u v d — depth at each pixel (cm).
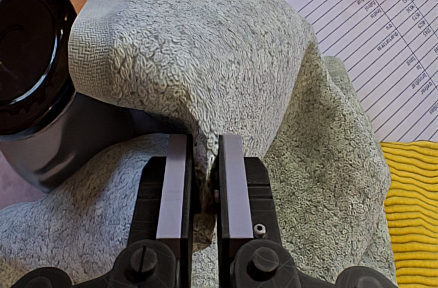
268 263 7.2
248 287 7.0
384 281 7.1
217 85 10.9
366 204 19.6
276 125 16.3
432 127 24.9
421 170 23.8
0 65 16.2
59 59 16.2
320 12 27.2
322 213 19.7
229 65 11.7
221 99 11.3
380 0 27.4
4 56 16.3
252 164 10.6
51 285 6.7
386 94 25.6
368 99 25.5
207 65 10.7
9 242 17.9
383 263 20.8
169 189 9.1
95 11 11.1
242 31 13.4
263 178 10.2
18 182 24.7
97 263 15.6
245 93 12.9
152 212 9.2
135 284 7.0
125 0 12.1
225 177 9.5
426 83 25.7
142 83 9.9
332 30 26.9
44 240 17.0
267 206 9.4
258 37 14.1
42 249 17.0
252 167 10.5
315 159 20.8
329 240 19.1
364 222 19.4
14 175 24.8
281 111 16.4
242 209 8.6
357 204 19.5
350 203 19.5
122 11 11.3
